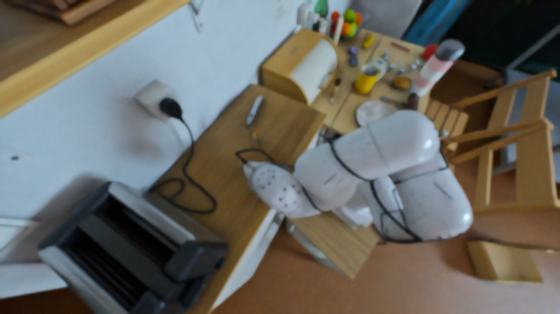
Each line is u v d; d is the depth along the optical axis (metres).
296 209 0.345
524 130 0.735
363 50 1.019
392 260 1.201
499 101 0.956
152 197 0.420
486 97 1.062
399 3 1.278
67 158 0.345
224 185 0.547
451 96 1.867
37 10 0.184
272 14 0.682
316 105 0.835
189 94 0.520
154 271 0.293
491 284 1.143
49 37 0.176
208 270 0.380
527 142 0.706
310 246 1.103
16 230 0.319
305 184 0.287
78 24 0.186
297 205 0.341
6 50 0.167
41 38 0.175
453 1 1.239
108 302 0.273
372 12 1.459
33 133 0.293
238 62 0.638
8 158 0.279
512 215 1.333
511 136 0.771
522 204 0.609
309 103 0.794
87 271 0.297
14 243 0.325
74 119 0.328
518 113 1.471
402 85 0.846
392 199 0.438
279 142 0.615
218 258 0.403
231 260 0.458
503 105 0.919
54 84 0.172
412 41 1.529
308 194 0.358
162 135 0.503
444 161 0.259
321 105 0.835
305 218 0.690
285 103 0.694
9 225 0.313
